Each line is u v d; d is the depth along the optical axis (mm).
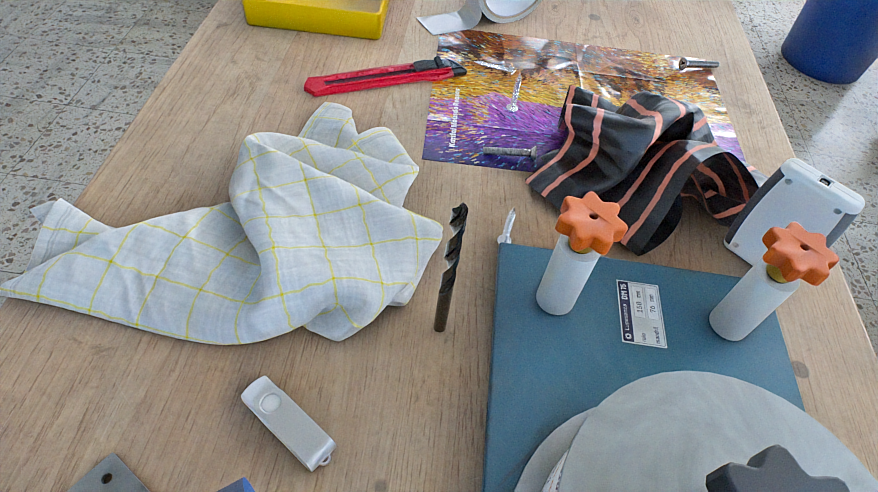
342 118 478
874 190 1797
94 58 1841
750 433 258
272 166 408
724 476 207
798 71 2193
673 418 259
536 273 391
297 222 377
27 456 303
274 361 350
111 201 416
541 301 368
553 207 454
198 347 351
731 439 256
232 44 549
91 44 1886
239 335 342
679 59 606
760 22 2406
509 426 322
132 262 362
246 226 368
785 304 415
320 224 382
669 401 265
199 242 375
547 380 342
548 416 328
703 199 439
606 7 662
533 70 568
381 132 463
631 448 249
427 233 392
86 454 307
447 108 518
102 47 1881
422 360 360
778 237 313
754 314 344
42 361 336
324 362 353
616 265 403
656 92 564
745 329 358
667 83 576
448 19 612
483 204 449
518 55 582
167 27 1984
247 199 387
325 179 404
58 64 1806
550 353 354
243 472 309
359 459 319
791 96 2081
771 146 529
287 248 353
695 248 441
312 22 562
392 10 614
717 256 438
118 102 1722
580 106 426
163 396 330
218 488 302
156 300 351
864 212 1729
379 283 357
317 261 351
